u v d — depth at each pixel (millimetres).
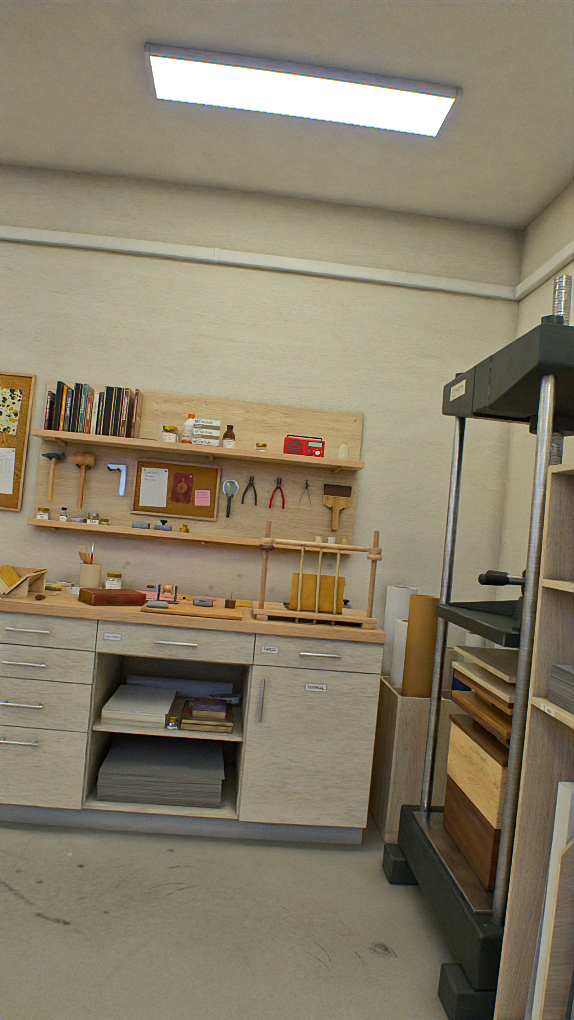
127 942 1941
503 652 2349
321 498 3407
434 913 2062
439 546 3468
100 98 2725
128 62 2481
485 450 3502
